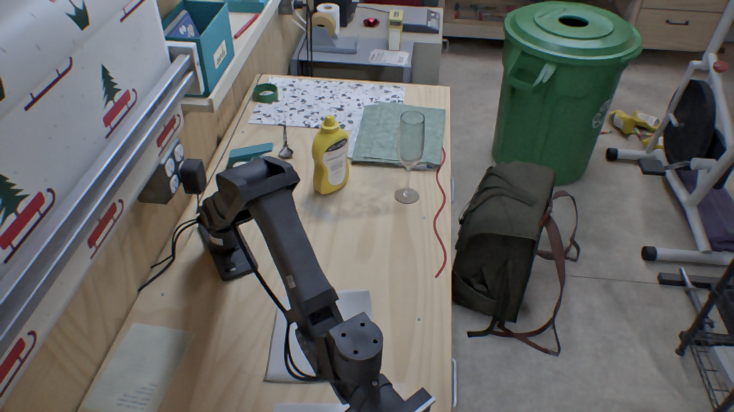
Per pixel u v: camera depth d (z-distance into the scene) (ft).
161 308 3.509
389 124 4.972
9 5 1.733
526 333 6.945
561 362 6.669
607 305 7.329
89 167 2.090
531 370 6.581
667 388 6.432
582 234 8.330
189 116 4.199
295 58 7.127
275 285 3.665
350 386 2.422
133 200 2.442
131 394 3.063
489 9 12.657
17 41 1.695
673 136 9.002
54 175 1.889
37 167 1.801
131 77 2.342
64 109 1.915
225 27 3.770
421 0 12.329
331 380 2.395
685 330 7.048
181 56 2.685
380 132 4.889
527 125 8.561
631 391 6.396
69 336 2.890
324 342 2.376
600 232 8.369
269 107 5.291
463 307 7.266
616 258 7.971
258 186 2.566
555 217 8.604
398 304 3.564
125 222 3.372
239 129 5.023
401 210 4.239
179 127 2.856
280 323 3.385
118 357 3.237
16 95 1.677
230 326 3.415
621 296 7.447
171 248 3.901
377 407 2.341
